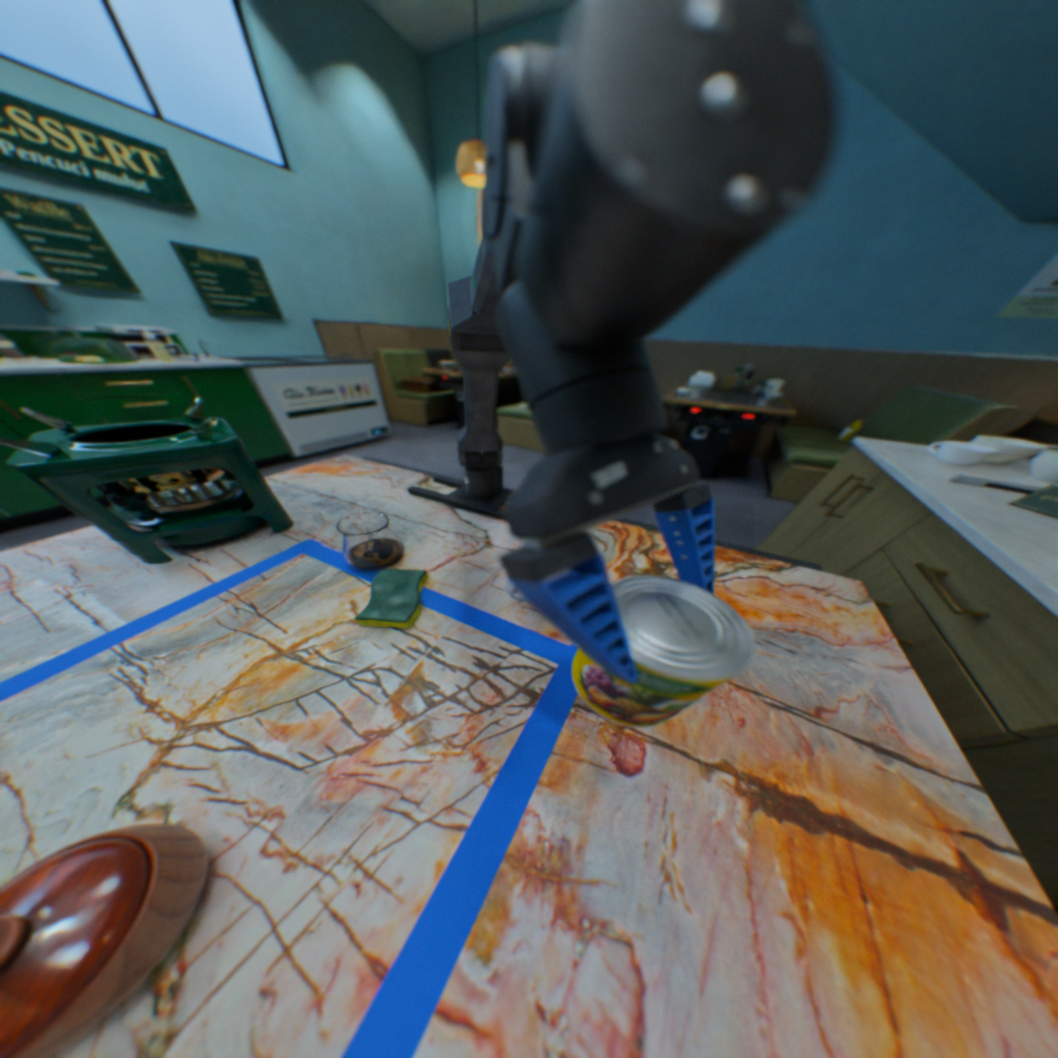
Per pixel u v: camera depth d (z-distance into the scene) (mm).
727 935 203
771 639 413
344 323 2904
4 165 1440
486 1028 172
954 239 1958
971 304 2079
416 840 234
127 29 1565
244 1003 175
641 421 120
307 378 2299
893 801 268
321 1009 174
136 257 1838
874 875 230
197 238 1993
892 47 1521
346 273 2758
